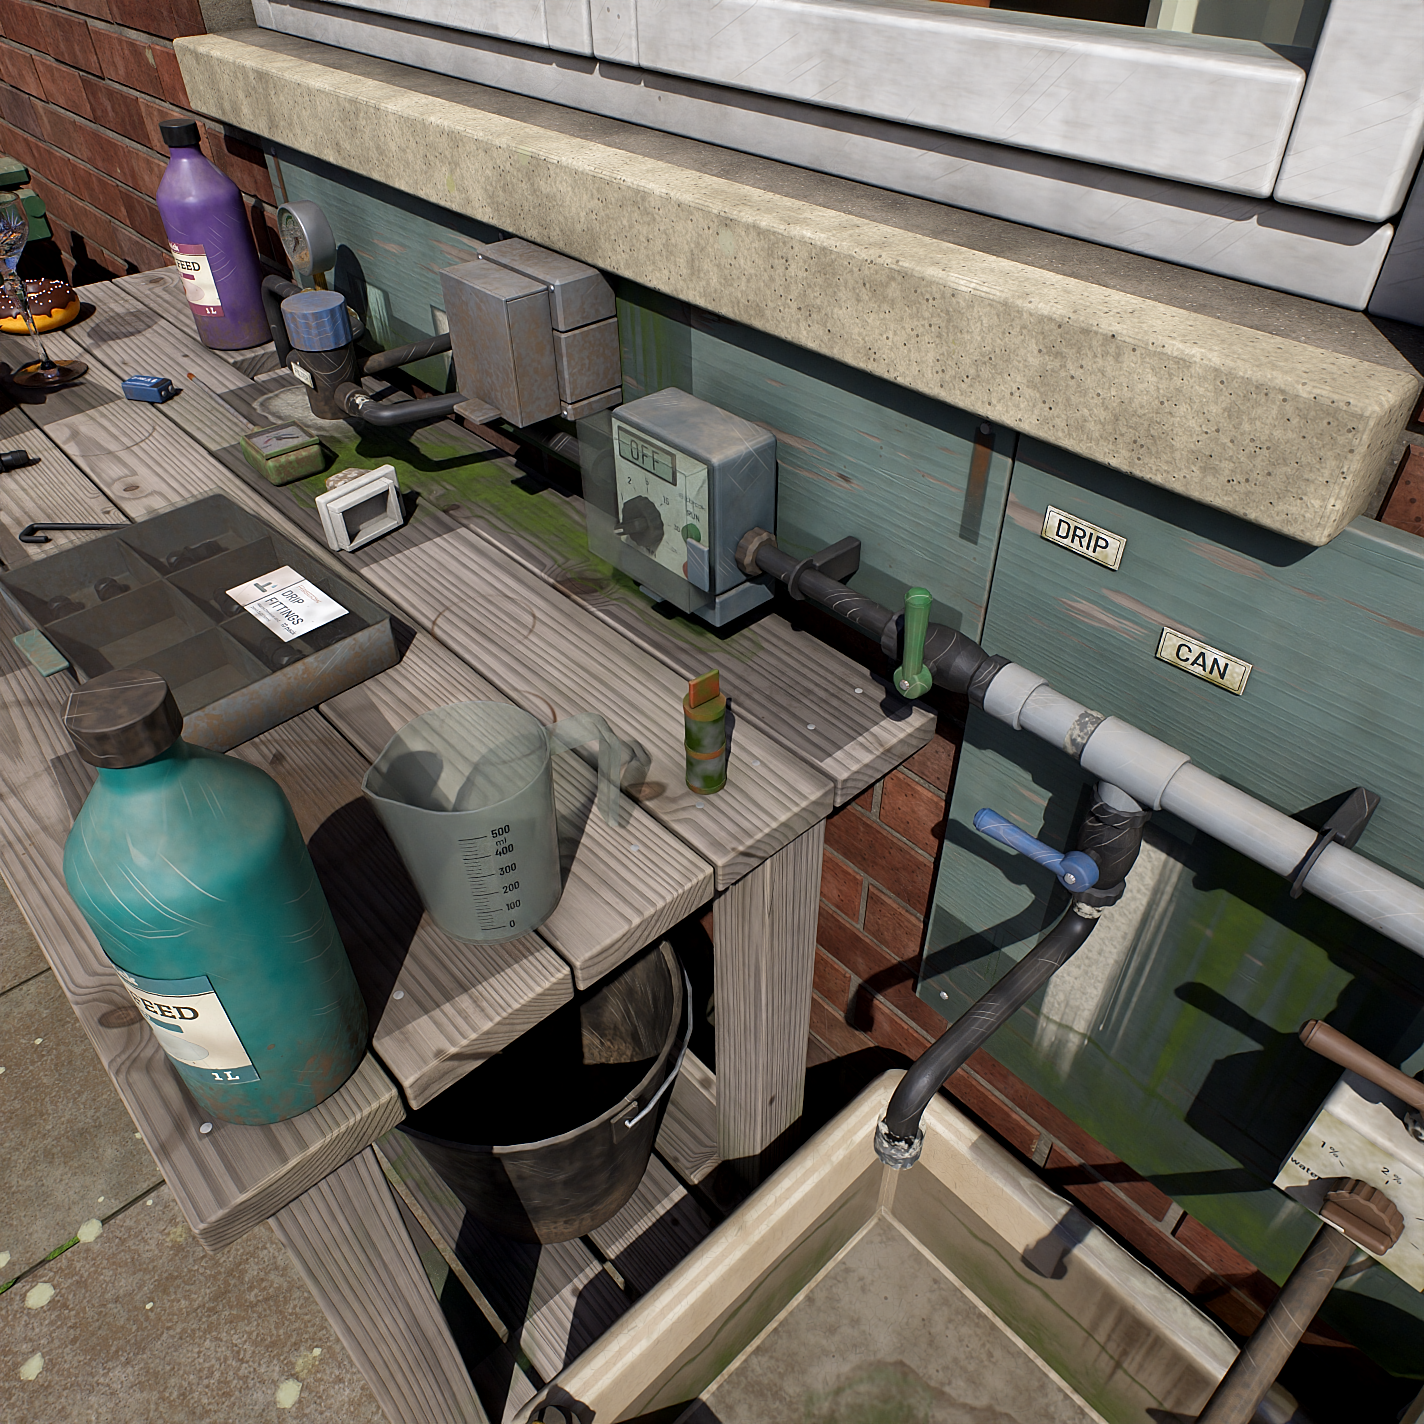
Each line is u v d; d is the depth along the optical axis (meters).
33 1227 1.328
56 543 0.944
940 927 0.881
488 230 0.920
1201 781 0.558
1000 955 0.838
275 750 0.735
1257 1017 0.671
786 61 0.698
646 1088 0.871
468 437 1.097
